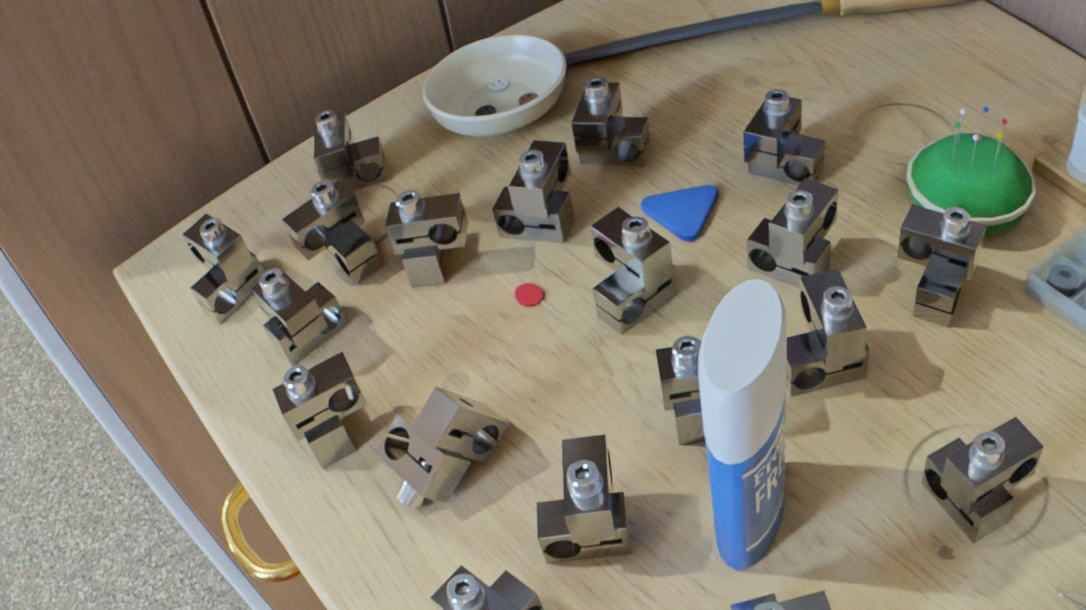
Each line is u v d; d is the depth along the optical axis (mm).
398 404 532
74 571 1323
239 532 587
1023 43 672
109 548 1339
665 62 655
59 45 473
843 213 591
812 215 527
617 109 588
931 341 550
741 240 581
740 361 386
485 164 612
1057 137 626
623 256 523
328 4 593
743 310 397
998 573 492
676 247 578
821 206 532
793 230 524
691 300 561
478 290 565
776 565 493
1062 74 657
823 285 508
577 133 569
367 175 605
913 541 499
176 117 571
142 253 589
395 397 534
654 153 614
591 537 469
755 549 480
